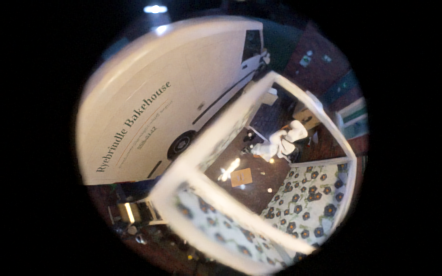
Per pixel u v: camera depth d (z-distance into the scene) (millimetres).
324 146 1243
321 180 456
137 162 824
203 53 697
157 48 372
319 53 1272
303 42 1369
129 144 623
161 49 397
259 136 1175
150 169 1136
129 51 302
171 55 490
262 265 130
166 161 1454
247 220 188
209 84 1161
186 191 466
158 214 1068
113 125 404
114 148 476
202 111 1503
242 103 334
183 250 1101
